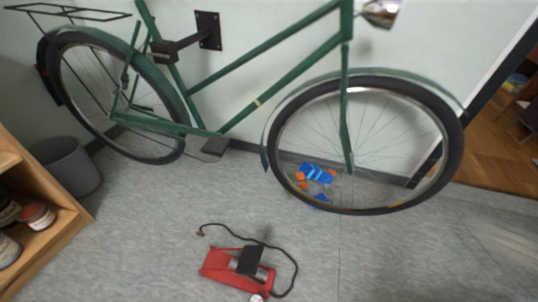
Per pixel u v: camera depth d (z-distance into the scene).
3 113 0.908
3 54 0.870
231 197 1.139
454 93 0.869
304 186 1.164
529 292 0.863
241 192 1.166
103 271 0.846
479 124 1.818
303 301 0.803
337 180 1.265
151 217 1.030
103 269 0.852
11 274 0.746
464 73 0.816
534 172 1.400
